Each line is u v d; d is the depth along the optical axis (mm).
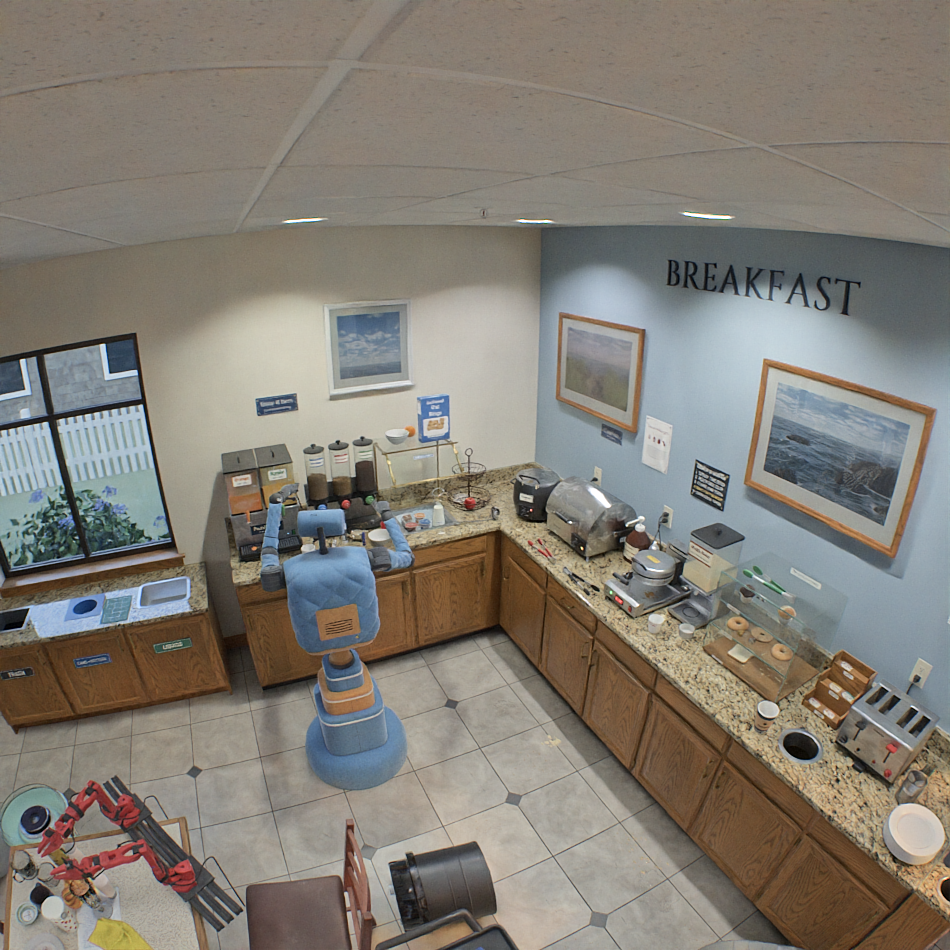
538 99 565
